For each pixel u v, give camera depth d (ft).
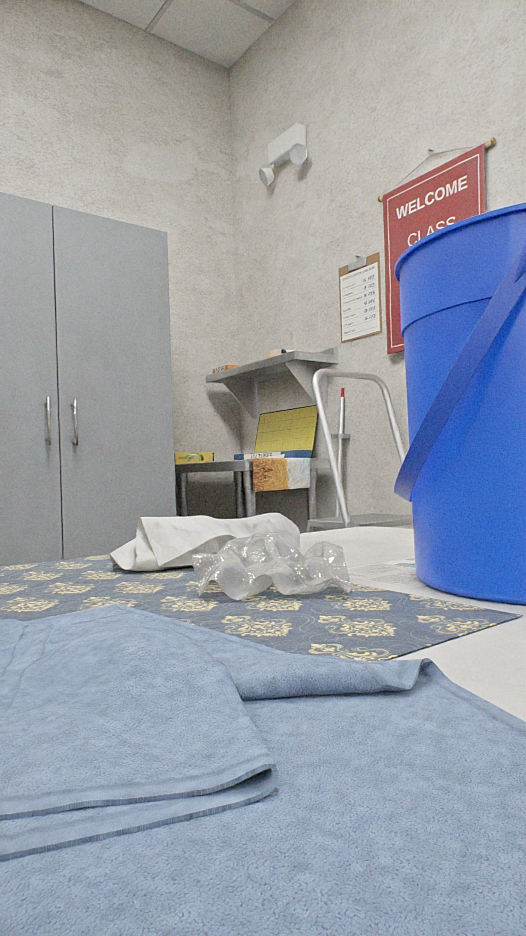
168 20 9.161
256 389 9.856
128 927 0.487
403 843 0.584
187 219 9.741
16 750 0.775
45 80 8.396
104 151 8.902
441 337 1.702
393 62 7.380
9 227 6.579
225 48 9.806
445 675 1.031
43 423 6.755
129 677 0.943
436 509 1.755
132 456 7.401
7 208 6.570
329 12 8.268
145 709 0.877
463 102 6.600
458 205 6.586
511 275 1.501
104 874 0.553
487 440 1.600
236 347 10.275
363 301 7.861
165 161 9.520
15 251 6.612
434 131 6.917
